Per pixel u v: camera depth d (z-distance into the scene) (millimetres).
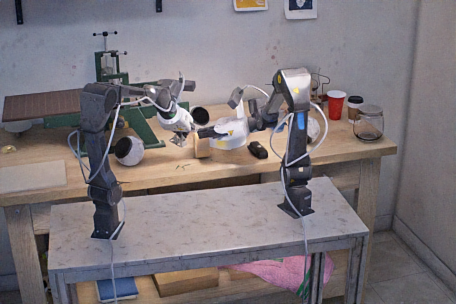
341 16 2792
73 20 2452
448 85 2740
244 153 2323
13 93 2495
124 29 2530
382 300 2819
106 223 1753
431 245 3024
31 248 2156
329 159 2325
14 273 2824
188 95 2730
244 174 2243
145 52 2596
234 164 2240
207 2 2587
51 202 2109
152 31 2568
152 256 1700
